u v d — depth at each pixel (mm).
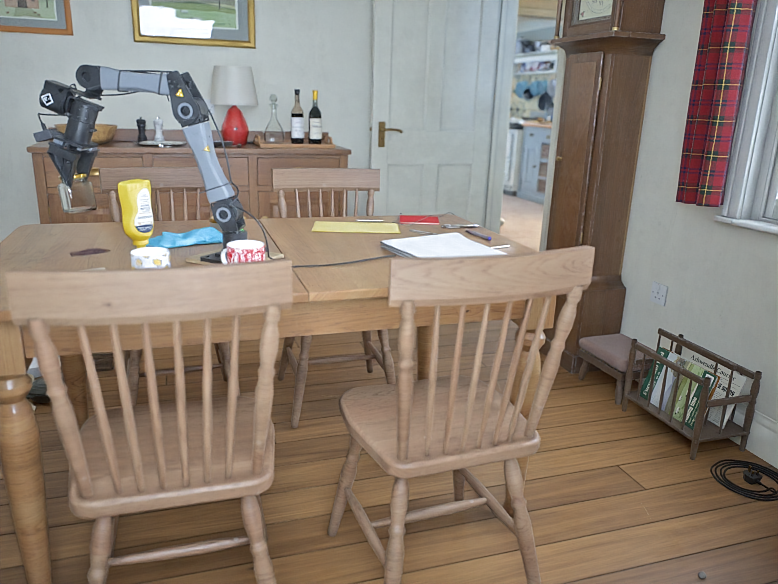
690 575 1679
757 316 2255
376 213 3998
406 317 1171
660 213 2681
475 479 1753
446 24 3820
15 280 987
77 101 1566
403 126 3909
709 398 2245
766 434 2229
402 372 1231
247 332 1465
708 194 2285
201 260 1614
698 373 2302
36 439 1401
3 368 1313
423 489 2011
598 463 2191
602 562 1715
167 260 1388
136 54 3532
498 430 1390
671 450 2290
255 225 2139
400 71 3807
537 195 7943
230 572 1635
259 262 1090
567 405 2609
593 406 2606
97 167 3209
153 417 1131
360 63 3918
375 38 3693
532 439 1438
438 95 3920
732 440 2371
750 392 2239
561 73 3267
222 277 1059
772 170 2224
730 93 2183
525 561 1520
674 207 2603
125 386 1092
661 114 2642
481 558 1715
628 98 2668
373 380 2777
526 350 1732
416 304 1173
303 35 3771
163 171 2417
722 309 2401
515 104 9450
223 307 1074
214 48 3644
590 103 2712
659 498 2005
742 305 2313
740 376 2270
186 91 1531
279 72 3789
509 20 3988
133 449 1153
